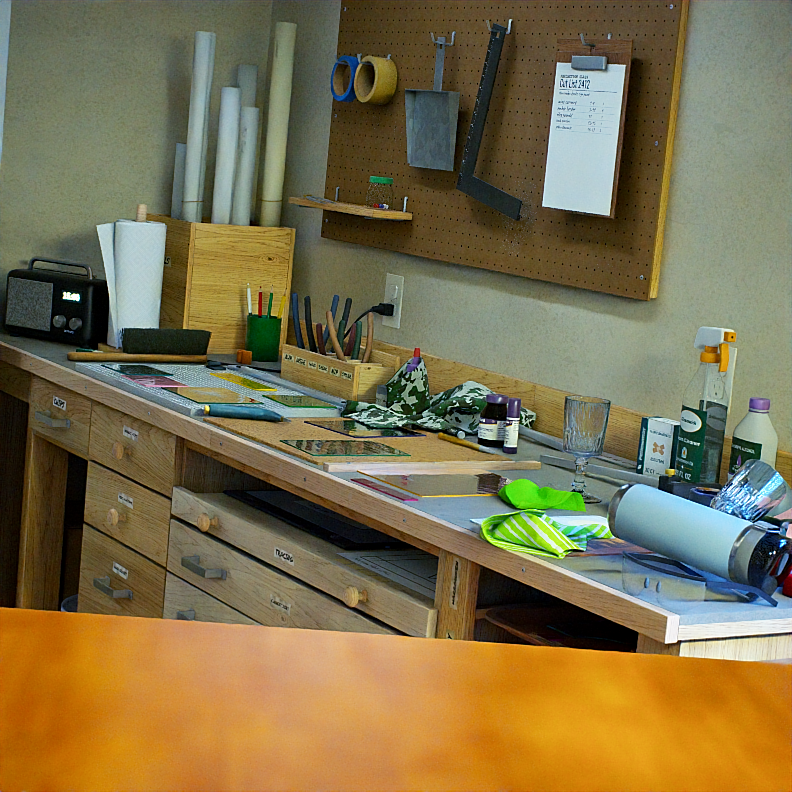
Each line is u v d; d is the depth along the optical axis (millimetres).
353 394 3906
